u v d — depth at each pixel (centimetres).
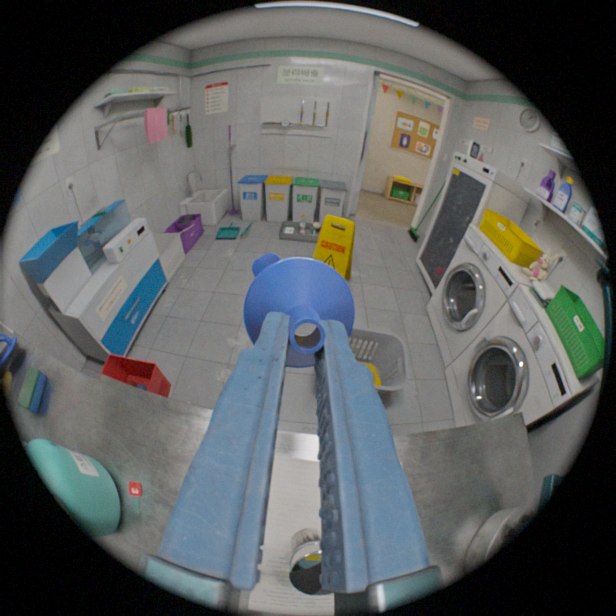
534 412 51.3
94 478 13.5
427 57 91.4
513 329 75.3
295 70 139.7
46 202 56.5
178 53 90.4
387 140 308.7
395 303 177.4
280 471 23.5
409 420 112.1
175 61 96.2
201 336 141.3
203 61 119.1
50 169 49.0
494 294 93.2
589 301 49.0
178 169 199.9
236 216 265.0
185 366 125.1
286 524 18.5
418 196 375.7
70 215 81.1
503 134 95.9
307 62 131.2
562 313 48.9
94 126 66.4
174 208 217.1
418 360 141.0
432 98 221.2
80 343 97.2
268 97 166.1
